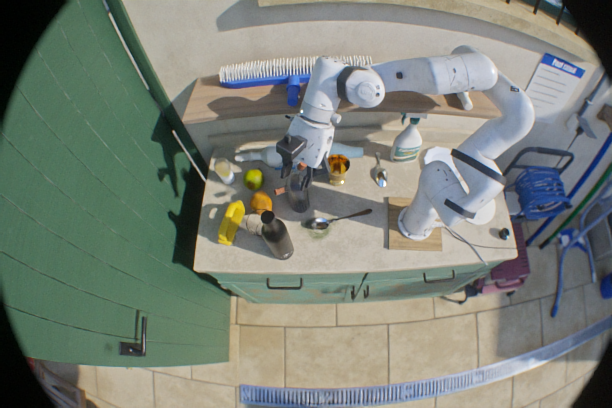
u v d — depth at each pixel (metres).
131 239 0.797
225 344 1.558
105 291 0.637
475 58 0.470
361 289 1.248
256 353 1.616
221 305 1.572
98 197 0.638
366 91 0.526
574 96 0.756
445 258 0.920
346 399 1.539
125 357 0.663
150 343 0.821
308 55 0.794
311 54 0.791
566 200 0.968
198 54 0.758
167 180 1.047
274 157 1.033
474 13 0.552
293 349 1.621
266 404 1.471
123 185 0.760
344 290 1.270
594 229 1.629
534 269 1.692
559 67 0.657
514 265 1.375
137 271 0.816
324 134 0.614
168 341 0.945
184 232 1.189
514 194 1.309
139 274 0.825
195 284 1.262
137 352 0.687
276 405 1.467
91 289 0.578
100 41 0.538
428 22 0.652
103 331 0.593
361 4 0.624
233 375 1.555
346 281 1.097
